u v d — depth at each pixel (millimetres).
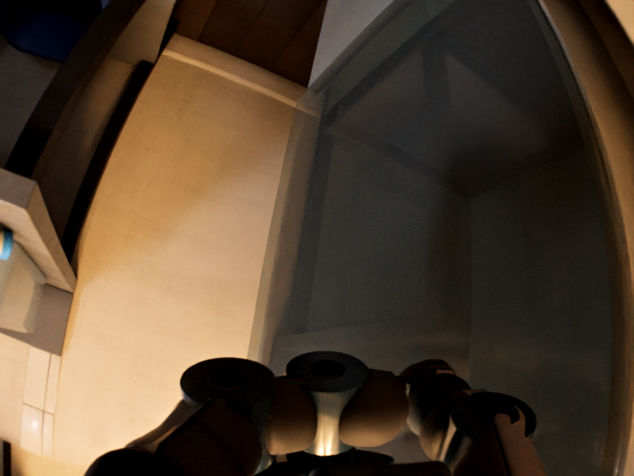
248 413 76
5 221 336
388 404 85
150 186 978
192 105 1108
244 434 71
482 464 71
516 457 69
